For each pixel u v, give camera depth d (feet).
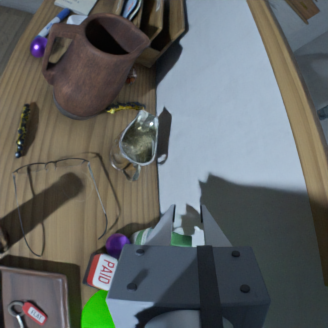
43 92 1.190
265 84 1.087
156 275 0.453
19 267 0.830
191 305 0.392
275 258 0.912
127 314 0.385
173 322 0.361
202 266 0.489
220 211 1.171
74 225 1.123
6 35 3.083
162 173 1.612
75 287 1.000
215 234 0.754
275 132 1.010
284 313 0.829
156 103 1.858
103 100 1.196
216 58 1.390
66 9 1.377
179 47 1.766
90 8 1.588
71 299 0.958
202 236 1.236
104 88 1.118
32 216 0.970
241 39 1.256
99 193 1.290
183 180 1.426
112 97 1.244
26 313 0.736
